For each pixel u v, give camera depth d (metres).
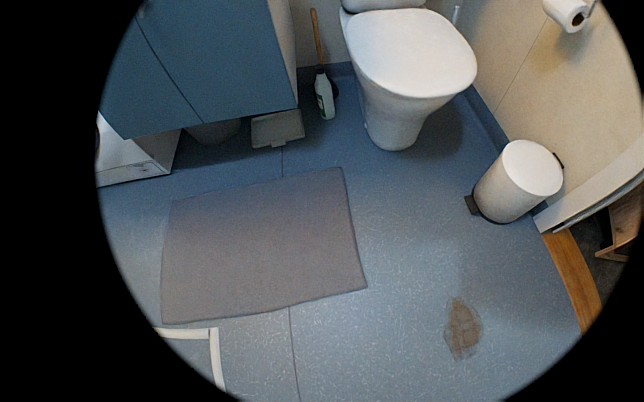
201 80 0.591
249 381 0.580
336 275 0.754
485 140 1.084
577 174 0.669
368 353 0.643
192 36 0.494
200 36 0.500
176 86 0.585
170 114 0.649
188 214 0.845
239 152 1.016
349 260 0.780
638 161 0.464
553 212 0.773
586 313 0.675
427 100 0.634
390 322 0.691
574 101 0.640
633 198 0.671
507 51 0.872
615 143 0.534
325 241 0.815
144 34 0.449
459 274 0.770
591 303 0.693
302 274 0.753
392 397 0.578
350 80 1.289
